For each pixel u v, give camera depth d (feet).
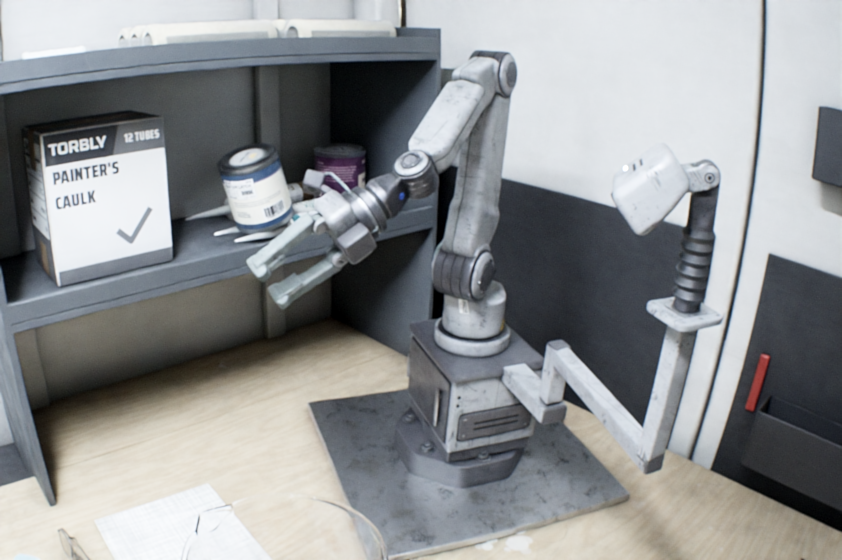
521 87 4.161
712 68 3.017
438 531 3.066
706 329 3.394
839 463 2.493
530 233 4.365
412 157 2.621
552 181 4.140
